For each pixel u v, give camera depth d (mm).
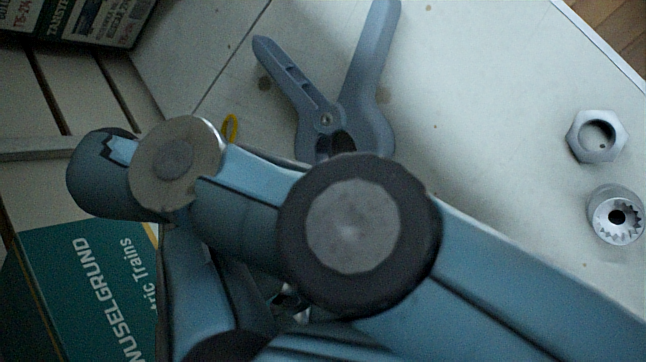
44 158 339
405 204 56
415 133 307
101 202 76
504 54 269
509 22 265
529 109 264
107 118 419
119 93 458
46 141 339
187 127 73
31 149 324
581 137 249
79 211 332
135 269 219
